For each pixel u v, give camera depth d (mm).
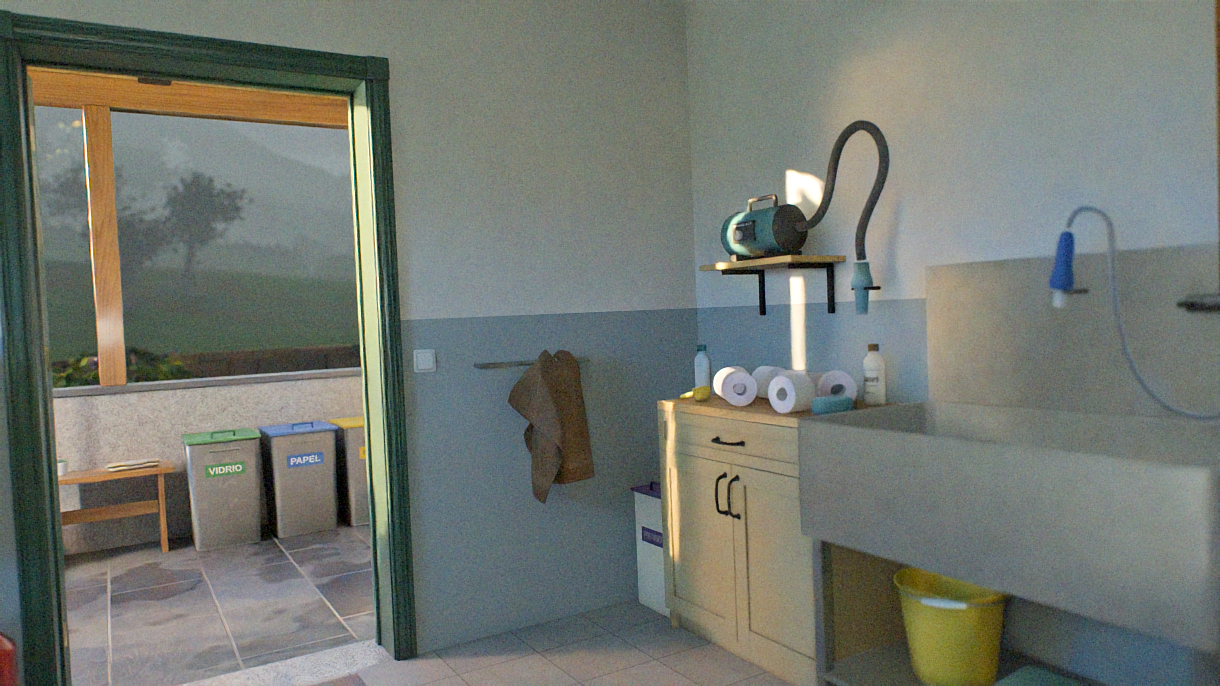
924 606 2151
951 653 2130
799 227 2853
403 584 2931
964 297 2477
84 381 8394
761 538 2644
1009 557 1761
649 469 3496
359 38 2854
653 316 3500
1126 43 2064
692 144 3584
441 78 3008
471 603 3084
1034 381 2304
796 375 2608
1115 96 2093
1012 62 2322
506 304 3148
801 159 3035
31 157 2513
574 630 3144
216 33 2622
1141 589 1536
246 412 4982
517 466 3178
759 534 2651
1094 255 2147
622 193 3415
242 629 3298
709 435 2846
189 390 4821
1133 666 2130
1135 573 1544
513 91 3156
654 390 3506
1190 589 1466
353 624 3302
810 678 2548
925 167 2584
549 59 3235
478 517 3096
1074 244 2074
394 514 2917
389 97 2909
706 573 2903
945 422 2543
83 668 2978
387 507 2917
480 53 3085
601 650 2947
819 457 2219
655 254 3503
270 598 3660
